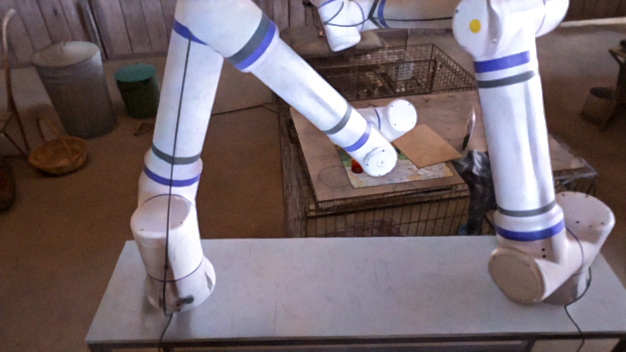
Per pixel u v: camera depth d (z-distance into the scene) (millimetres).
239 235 2595
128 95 3461
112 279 1344
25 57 4284
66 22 4178
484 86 1005
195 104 1117
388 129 1350
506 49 946
